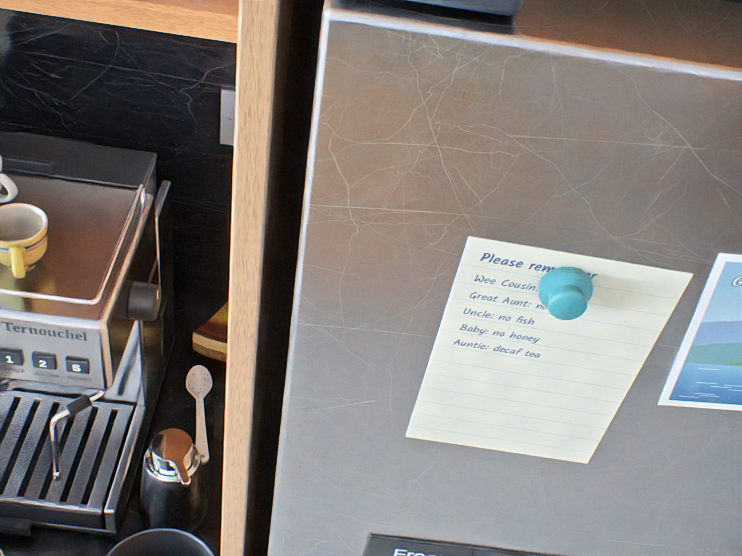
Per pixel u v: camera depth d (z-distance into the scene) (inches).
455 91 13.99
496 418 19.31
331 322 17.61
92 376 37.18
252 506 32.74
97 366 36.74
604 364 17.99
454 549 22.84
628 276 16.38
